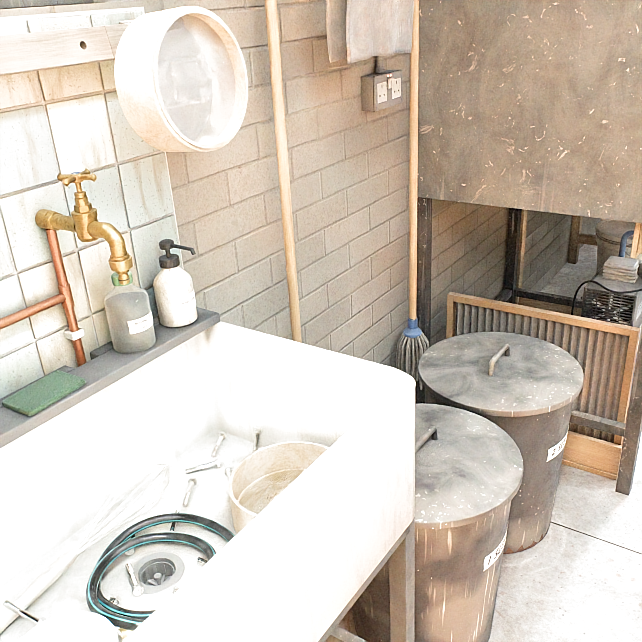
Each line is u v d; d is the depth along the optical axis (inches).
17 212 41.56
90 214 40.03
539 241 131.99
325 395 48.66
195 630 29.45
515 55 70.90
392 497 44.09
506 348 73.82
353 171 72.35
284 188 58.74
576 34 66.96
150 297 51.87
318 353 47.80
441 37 74.47
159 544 45.77
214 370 54.63
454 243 98.28
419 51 76.46
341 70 66.90
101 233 39.56
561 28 67.50
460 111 76.48
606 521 80.06
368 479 40.61
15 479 42.39
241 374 52.95
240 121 44.68
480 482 56.79
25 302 43.30
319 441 50.90
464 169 78.86
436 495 55.63
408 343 86.17
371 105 70.34
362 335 81.21
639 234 72.81
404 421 43.24
